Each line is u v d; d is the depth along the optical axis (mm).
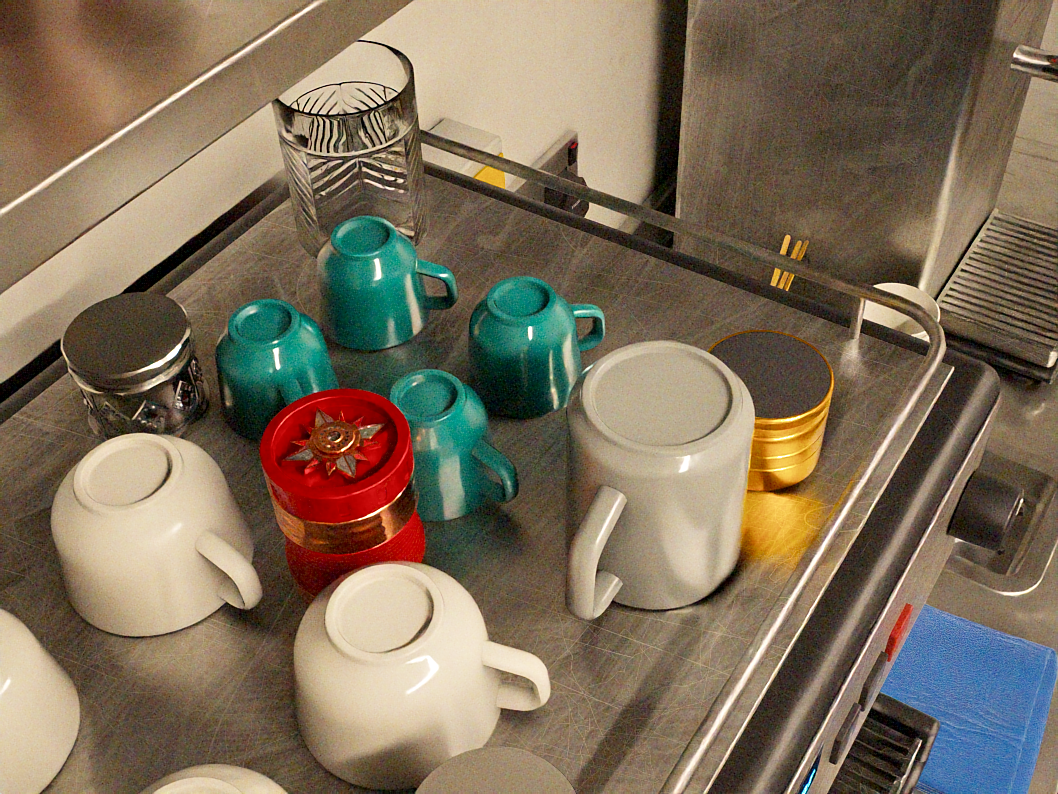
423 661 485
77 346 621
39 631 568
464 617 503
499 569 585
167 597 553
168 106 437
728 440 513
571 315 642
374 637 491
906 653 1077
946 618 1102
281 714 535
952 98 1135
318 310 718
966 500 681
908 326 1284
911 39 1122
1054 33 2507
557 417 653
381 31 924
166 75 446
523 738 524
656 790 506
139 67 450
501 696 525
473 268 740
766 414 582
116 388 615
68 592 569
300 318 632
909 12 1107
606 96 1278
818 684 544
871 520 604
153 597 550
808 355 609
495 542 597
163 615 557
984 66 1110
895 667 1067
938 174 1190
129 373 607
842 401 656
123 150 427
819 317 706
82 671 553
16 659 498
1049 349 1281
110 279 784
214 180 831
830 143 1235
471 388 606
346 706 483
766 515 604
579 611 534
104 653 559
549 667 548
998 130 1290
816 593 571
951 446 639
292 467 528
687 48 1260
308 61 491
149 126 433
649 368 542
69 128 424
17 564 595
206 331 708
